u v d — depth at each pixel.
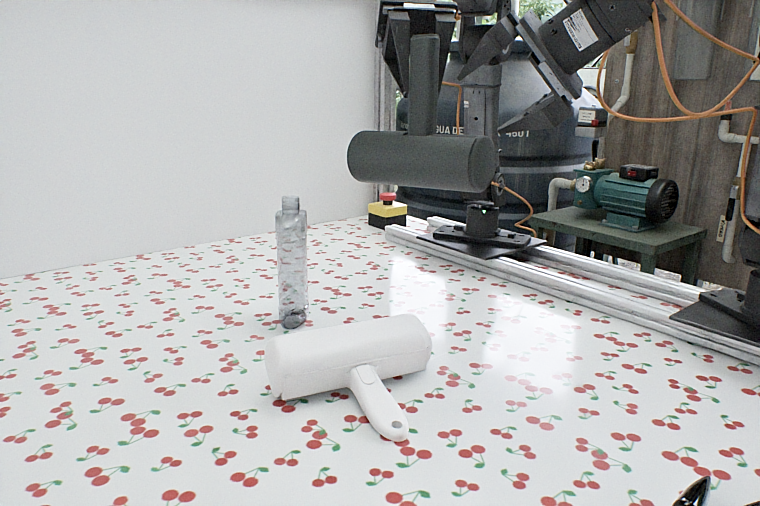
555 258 1.151
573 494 0.535
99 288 1.023
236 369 0.753
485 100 1.091
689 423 0.646
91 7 1.051
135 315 0.913
